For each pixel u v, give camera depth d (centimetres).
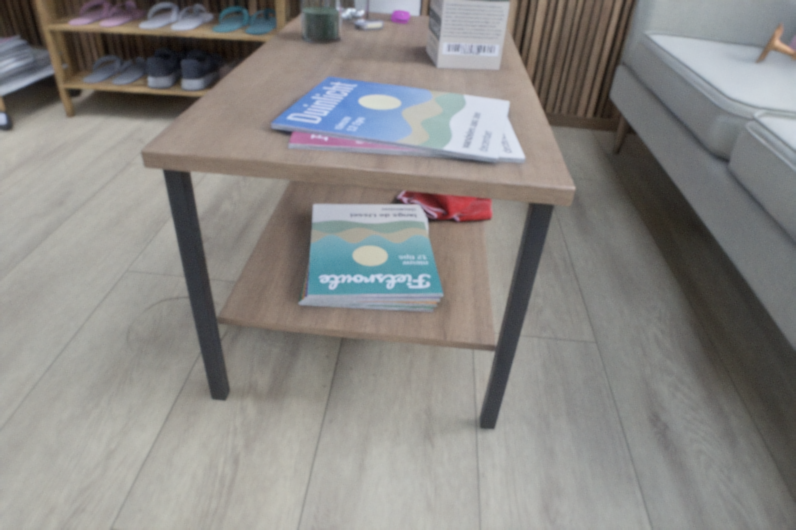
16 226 125.5
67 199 137.1
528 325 108.3
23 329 97.9
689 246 137.3
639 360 101.9
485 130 68.3
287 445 82.0
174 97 202.7
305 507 74.0
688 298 119.0
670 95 129.3
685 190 120.1
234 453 80.2
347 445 82.8
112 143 166.3
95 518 70.1
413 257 92.1
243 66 88.7
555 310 112.7
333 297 82.9
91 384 88.7
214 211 136.4
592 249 133.0
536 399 92.6
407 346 101.3
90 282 110.4
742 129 104.0
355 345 100.7
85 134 170.9
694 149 117.9
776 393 96.6
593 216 146.7
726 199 102.9
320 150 63.0
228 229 130.0
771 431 89.2
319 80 84.7
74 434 80.5
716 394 95.7
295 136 64.5
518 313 72.2
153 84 172.8
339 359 97.5
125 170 151.9
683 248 136.3
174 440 81.2
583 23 180.9
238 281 87.6
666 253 133.8
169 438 81.4
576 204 151.7
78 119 180.8
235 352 97.2
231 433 83.1
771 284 87.0
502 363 77.9
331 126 66.1
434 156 63.5
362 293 83.3
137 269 115.0
